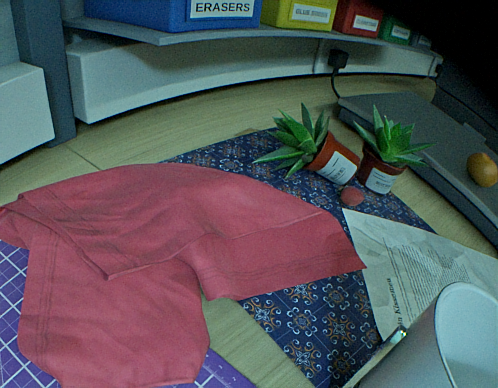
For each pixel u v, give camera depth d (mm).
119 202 328
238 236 323
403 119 400
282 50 400
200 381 273
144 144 392
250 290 300
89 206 330
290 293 305
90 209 328
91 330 274
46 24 239
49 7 221
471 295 164
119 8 222
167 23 208
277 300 302
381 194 369
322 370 279
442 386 141
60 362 257
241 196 330
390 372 187
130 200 325
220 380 273
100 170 373
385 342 190
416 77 696
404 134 289
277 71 439
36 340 263
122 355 271
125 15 226
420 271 325
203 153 381
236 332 292
